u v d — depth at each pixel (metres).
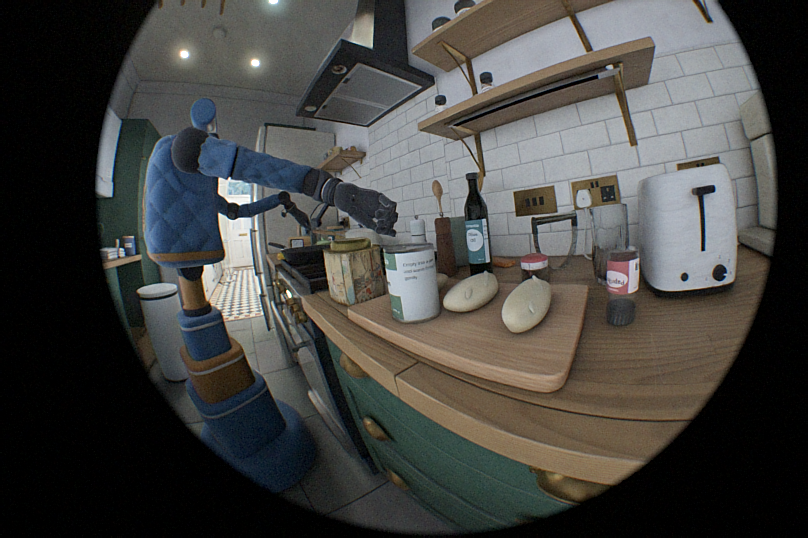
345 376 0.423
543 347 0.185
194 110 0.494
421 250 0.307
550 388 0.136
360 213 0.472
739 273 0.137
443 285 0.433
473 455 0.164
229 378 0.420
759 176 0.158
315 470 0.396
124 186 0.708
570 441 0.078
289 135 1.491
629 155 0.483
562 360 0.155
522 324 0.218
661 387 0.082
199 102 0.508
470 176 0.576
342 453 0.531
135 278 0.695
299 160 1.542
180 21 0.706
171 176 0.374
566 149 0.616
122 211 0.679
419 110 1.060
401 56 1.093
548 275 0.477
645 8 0.362
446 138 0.948
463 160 0.887
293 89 2.343
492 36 0.705
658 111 0.407
